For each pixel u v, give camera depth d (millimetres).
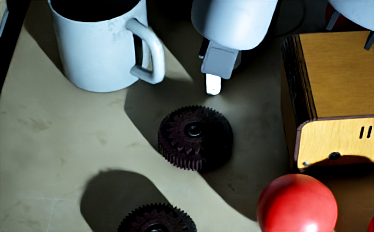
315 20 760
